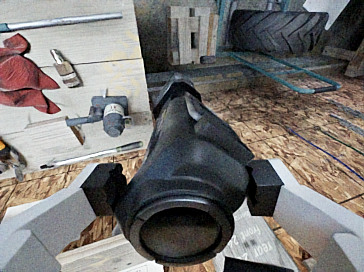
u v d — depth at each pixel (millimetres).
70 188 63
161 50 1417
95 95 626
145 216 50
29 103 546
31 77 496
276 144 909
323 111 1179
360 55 1603
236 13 1143
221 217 52
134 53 581
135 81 640
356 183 709
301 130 1006
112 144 782
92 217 70
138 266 425
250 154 64
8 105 510
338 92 1425
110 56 564
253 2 1413
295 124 1056
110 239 338
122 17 502
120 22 518
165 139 65
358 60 1624
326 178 731
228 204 56
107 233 563
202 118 65
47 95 577
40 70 524
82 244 538
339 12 1706
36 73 514
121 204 66
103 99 622
